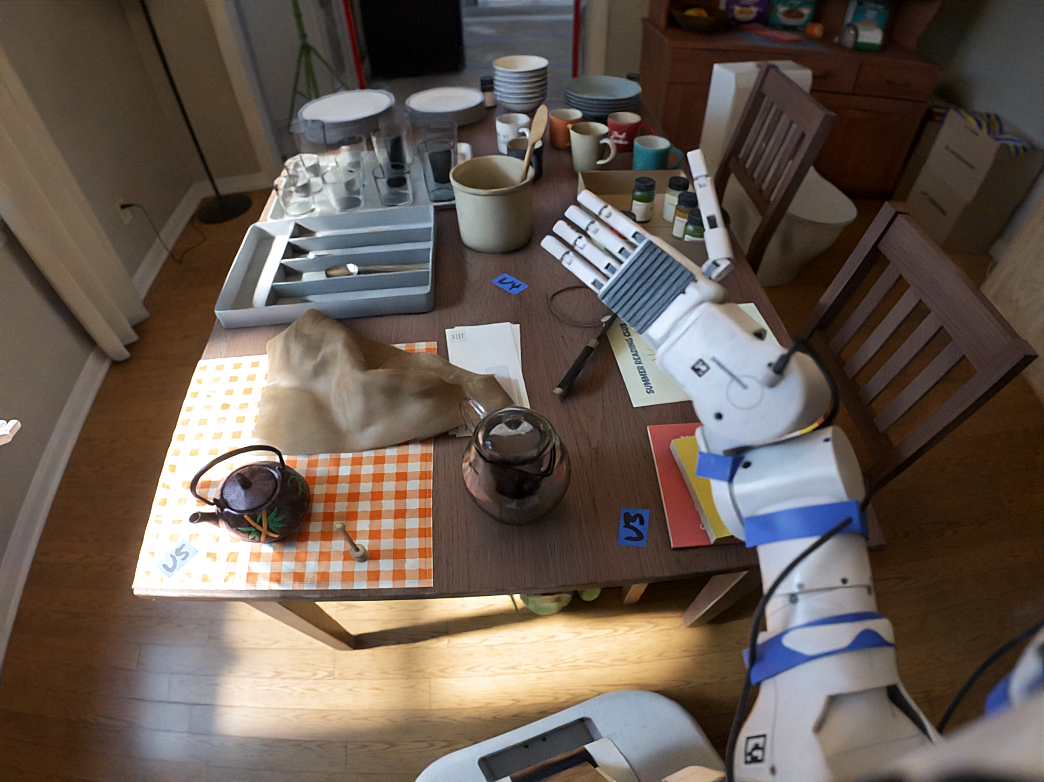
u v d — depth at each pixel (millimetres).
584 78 1595
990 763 78
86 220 1784
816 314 1144
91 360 1901
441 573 719
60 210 1609
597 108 1506
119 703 1197
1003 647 271
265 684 1259
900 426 1729
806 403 377
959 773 73
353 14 3650
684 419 871
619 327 1001
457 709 1231
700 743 859
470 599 1418
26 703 1167
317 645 1332
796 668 330
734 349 402
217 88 2323
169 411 1835
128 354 1966
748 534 408
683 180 1132
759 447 434
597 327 1004
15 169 1367
